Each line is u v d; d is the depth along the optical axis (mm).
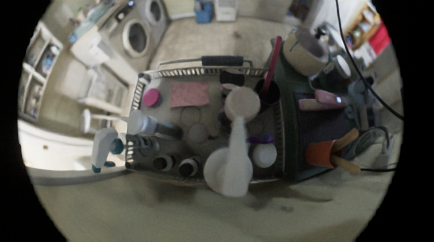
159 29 1362
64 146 344
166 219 111
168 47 1392
